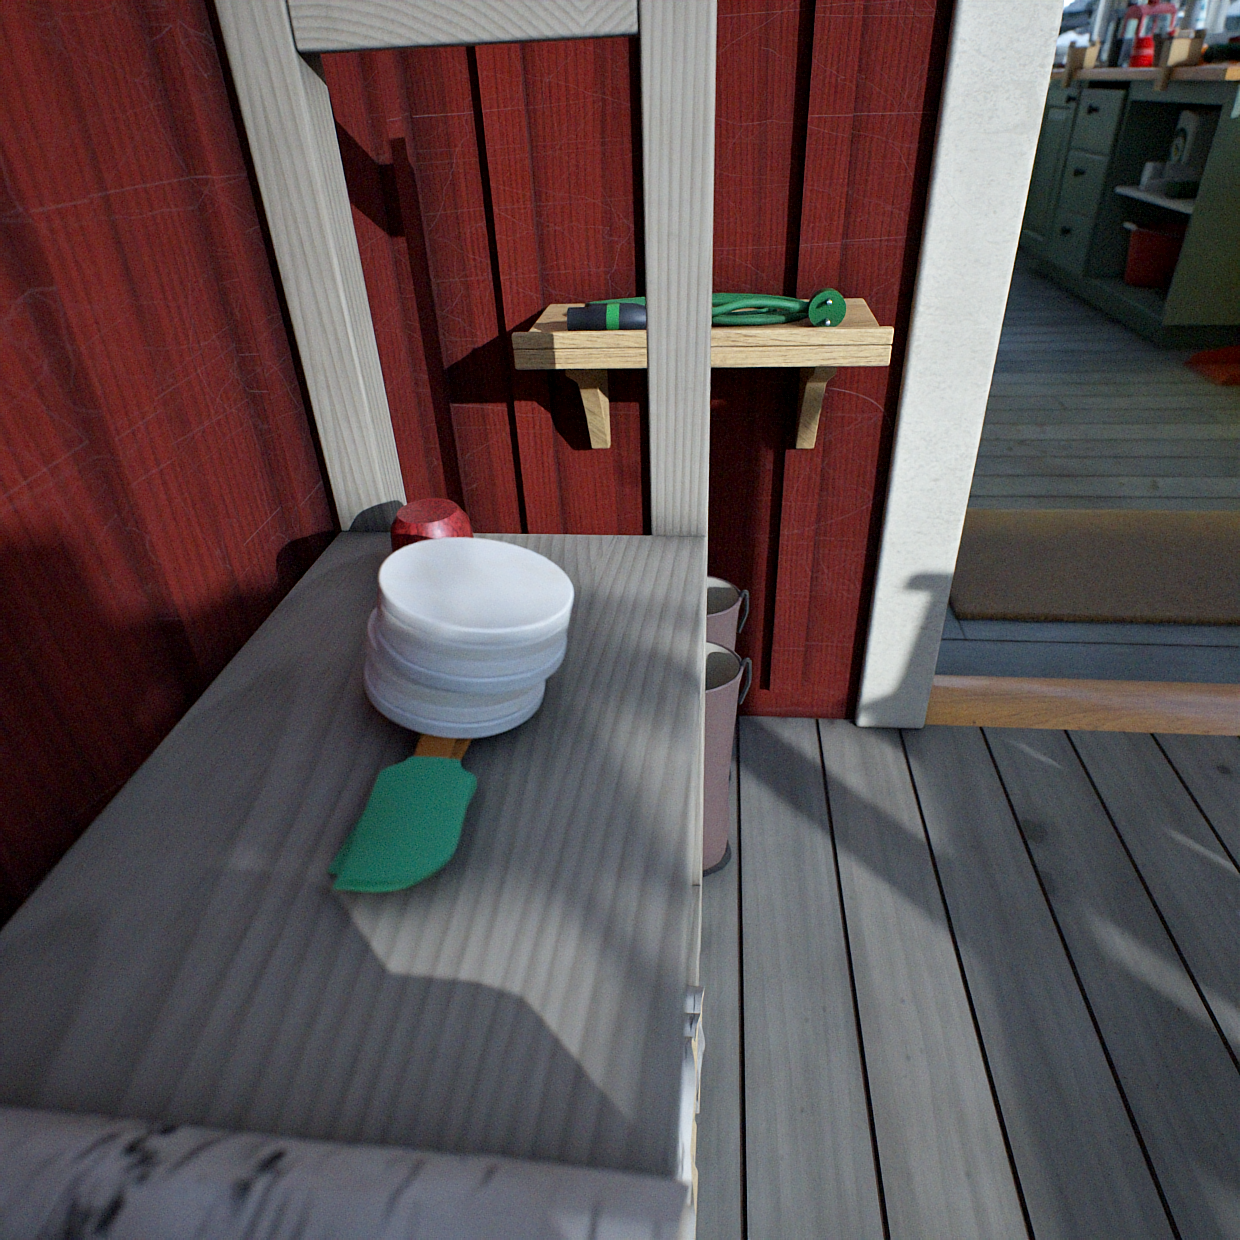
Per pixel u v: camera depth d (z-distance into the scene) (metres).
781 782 1.185
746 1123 0.801
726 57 0.861
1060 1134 0.782
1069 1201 0.735
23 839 0.407
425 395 0.963
